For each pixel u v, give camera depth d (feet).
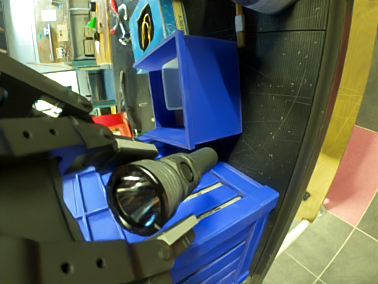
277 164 1.031
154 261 0.200
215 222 0.845
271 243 1.184
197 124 0.999
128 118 3.164
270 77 0.941
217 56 0.994
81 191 1.066
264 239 1.233
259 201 0.976
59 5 14.576
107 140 0.269
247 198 0.999
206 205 0.992
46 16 14.374
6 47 13.323
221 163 1.405
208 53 0.959
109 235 0.793
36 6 13.501
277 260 4.293
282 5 0.713
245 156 1.232
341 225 2.835
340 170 2.736
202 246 0.763
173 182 0.324
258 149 1.127
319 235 3.238
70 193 1.043
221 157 1.449
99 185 1.128
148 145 0.371
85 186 1.112
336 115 2.181
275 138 1.006
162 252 0.212
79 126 0.236
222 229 0.816
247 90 1.093
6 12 12.286
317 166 2.559
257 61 0.981
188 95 0.919
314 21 0.672
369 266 2.419
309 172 0.926
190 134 0.965
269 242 1.199
